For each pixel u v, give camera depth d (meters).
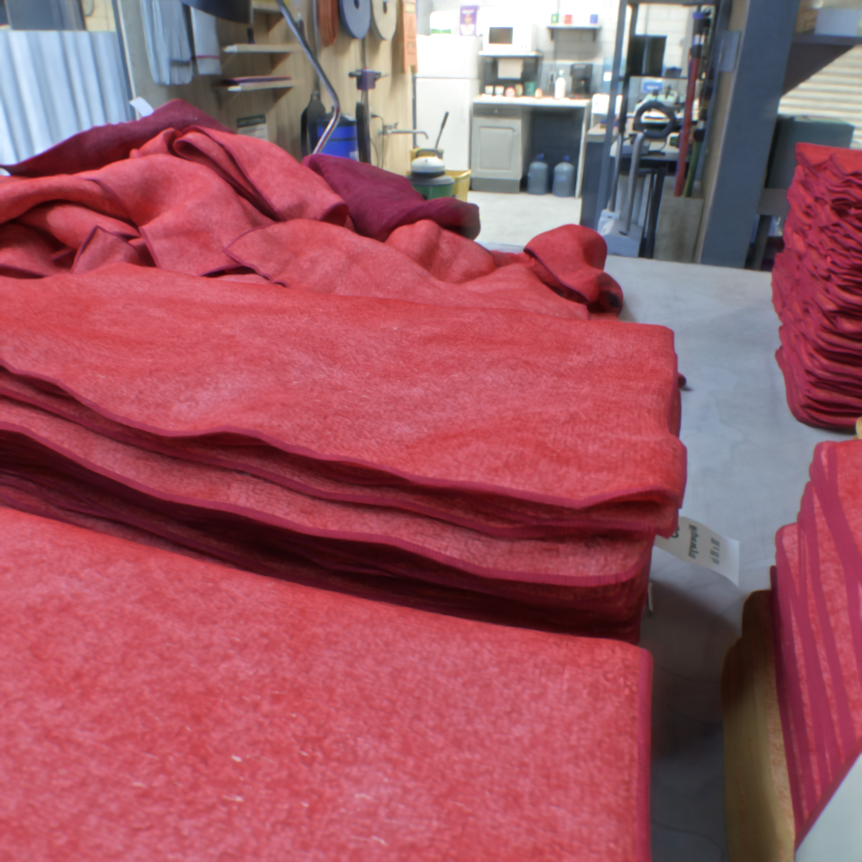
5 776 0.164
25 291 0.379
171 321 0.375
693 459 0.628
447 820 0.156
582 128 6.151
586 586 0.249
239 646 0.208
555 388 0.300
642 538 0.229
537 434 0.249
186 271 0.652
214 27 2.830
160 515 0.340
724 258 2.163
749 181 2.028
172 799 0.161
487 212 5.921
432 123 6.538
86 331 0.346
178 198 0.723
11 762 0.167
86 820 0.156
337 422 0.266
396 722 0.184
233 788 0.164
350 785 0.164
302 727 0.181
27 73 2.254
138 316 0.380
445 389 0.296
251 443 0.268
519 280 0.737
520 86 6.468
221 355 0.322
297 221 0.729
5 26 4.577
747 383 0.775
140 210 0.714
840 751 0.210
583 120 6.112
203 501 0.267
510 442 0.246
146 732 0.178
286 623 0.216
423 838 0.152
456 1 6.464
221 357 0.319
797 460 0.627
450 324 0.368
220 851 0.150
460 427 0.268
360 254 0.690
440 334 0.354
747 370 0.807
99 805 0.159
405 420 0.274
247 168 0.781
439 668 0.201
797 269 0.790
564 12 6.209
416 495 0.251
